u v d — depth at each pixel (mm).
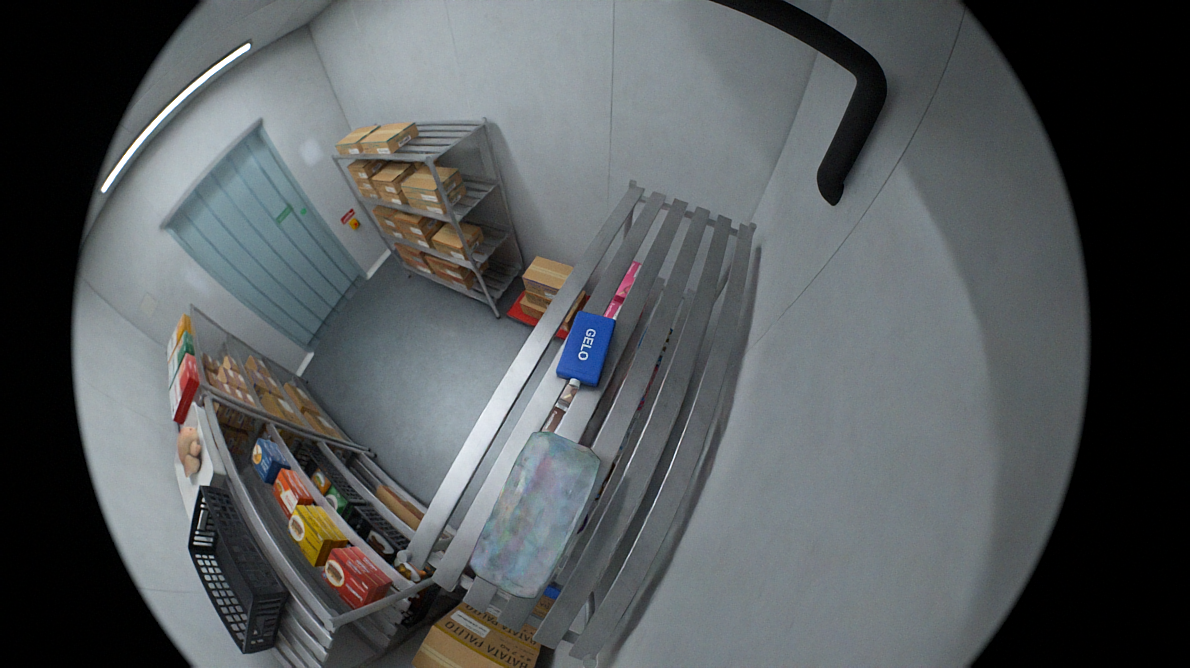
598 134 1224
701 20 591
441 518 498
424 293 2590
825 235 409
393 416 2048
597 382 602
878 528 123
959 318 105
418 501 1754
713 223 877
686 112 951
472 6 749
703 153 1076
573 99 1101
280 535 719
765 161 953
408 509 1452
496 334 2362
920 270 161
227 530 370
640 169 1300
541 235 2084
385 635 595
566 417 597
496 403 613
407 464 1878
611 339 662
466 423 2030
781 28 204
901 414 153
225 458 495
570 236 1960
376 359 2282
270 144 1142
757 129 860
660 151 1167
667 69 822
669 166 1213
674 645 273
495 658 619
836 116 384
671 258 1709
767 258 776
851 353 262
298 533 637
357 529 1084
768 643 145
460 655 595
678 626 304
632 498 518
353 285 2707
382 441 1951
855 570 120
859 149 279
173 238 647
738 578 266
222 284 1200
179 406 500
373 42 959
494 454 1929
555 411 924
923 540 76
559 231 1965
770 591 198
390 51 1024
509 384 632
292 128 1245
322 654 271
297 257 1940
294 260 1920
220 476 440
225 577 270
